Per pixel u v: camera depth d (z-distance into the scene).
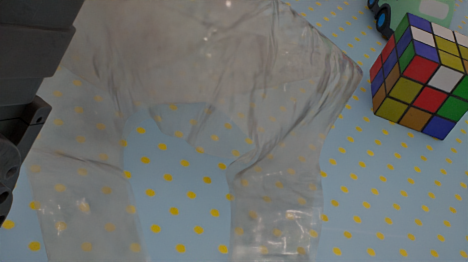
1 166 0.214
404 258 0.435
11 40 0.179
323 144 0.494
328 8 0.670
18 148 0.221
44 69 0.203
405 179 0.501
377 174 0.492
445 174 0.527
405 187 0.493
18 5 0.175
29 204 0.353
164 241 0.369
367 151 0.509
